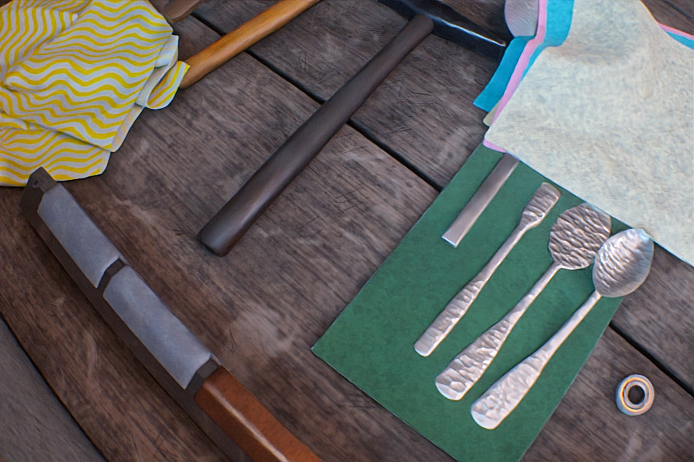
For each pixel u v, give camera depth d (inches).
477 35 20.44
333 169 19.62
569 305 16.93
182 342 15.36
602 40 20.11
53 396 17.11
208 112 20.98
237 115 20.81
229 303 17.91
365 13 22.53
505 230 18.08
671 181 18.28
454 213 18.43
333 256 18.32
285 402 16.56
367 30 22.13
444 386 16.19
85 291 16.86
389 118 20.32
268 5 23.08
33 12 23.07
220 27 22.75
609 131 19.20
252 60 21.83
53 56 21.30
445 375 16.32
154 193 19.72
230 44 21.29
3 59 22.57
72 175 19.85
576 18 21.12
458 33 20.86
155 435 16.31
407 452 15.73
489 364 16.40
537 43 19.95
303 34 22.25
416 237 18.18
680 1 22.38
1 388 13.57
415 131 20.02
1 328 17.59
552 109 19.42
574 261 17.45
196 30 22.80
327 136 19.39
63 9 24.25
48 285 18.54
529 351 16.46
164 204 19.52
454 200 18.62
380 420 16.17
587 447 15.31
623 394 15.57
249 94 21.17
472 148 19.62
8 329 18.26
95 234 16.92
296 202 19.18
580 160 18.62
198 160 20.11
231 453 14.67
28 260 18.98
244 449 14.43
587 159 18.62
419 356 16.65
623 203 17.94
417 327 17.01
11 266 18.95
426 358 16.61
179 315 17.82
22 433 12.51
